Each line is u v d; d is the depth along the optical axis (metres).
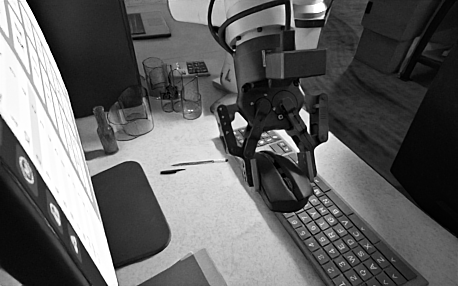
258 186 0.314
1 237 0.112
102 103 0.736
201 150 0.651
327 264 0.429
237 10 0.307
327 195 0.529
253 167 0.314
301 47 0.698
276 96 0.323
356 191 0.563
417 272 0.427
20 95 0.166
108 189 0.543
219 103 0.754
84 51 0.644
